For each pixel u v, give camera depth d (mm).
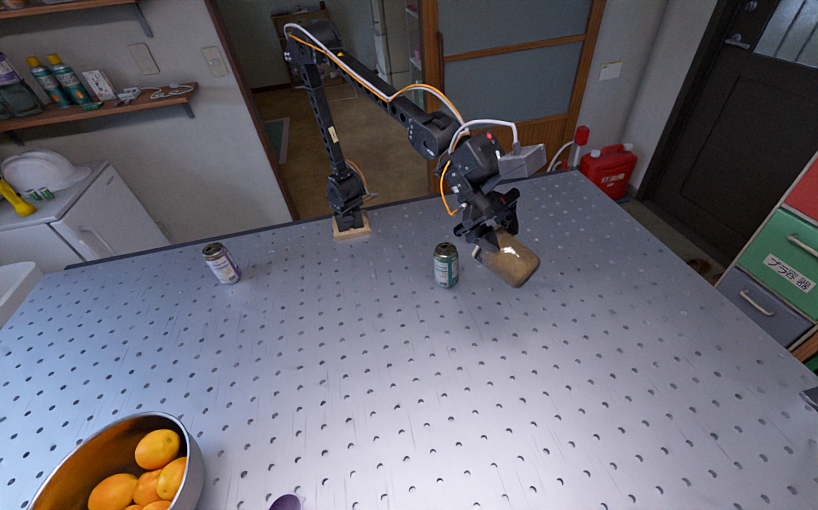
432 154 618
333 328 890
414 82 3819
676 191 2259
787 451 627
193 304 990
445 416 708
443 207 1233
